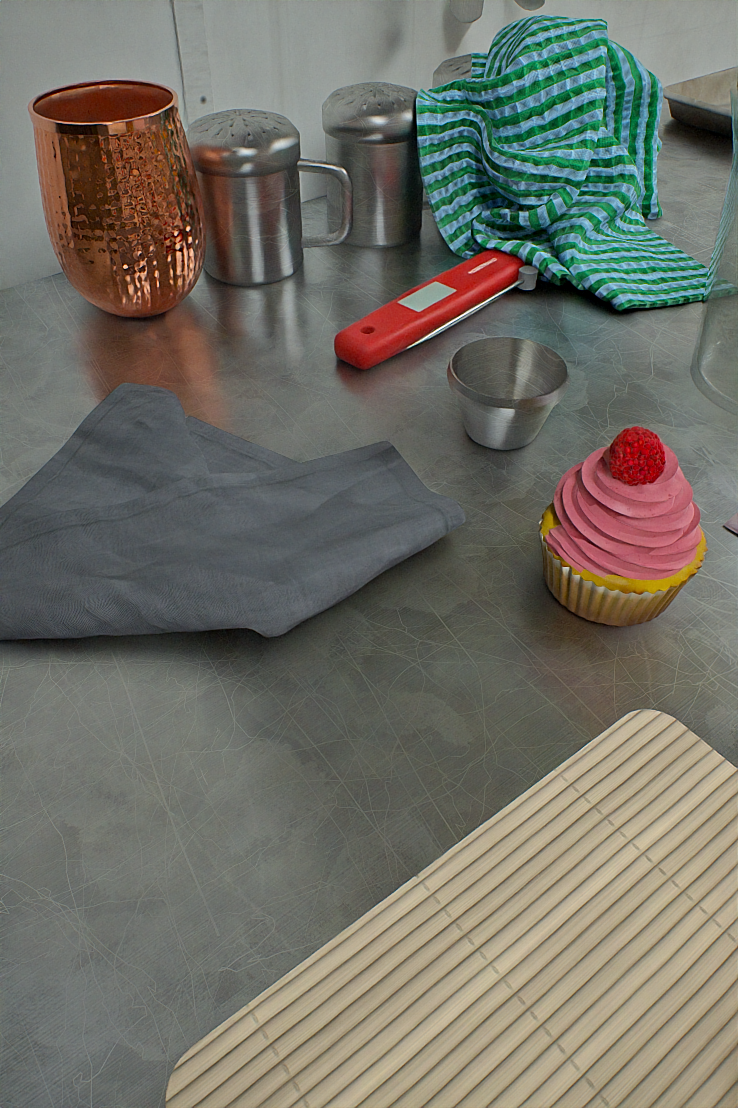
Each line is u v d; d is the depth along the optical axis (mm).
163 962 249
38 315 525
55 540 365
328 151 568
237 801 287
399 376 476
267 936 255
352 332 477
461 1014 237
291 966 248
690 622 345
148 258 472
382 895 264
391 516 377
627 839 274
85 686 321
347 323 518
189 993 243
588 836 275
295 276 563
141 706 315
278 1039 232
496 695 319
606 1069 227
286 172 516
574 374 478
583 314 527
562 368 418
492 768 296
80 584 340
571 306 535
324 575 339
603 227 572
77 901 262
